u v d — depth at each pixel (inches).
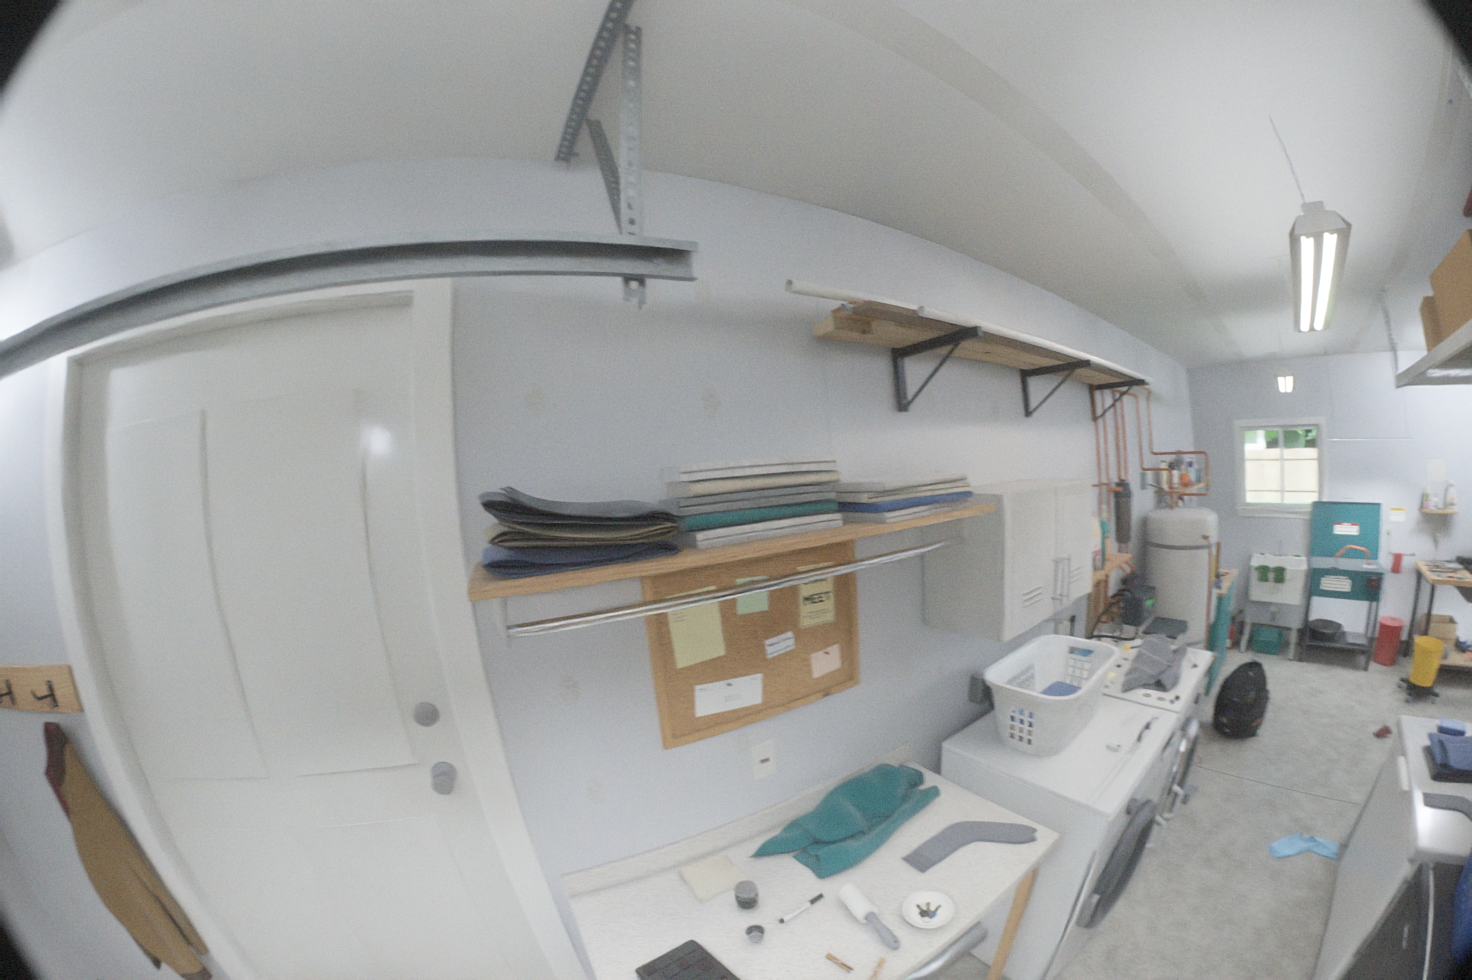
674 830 45.32
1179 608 91.83
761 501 38.33
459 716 35.16
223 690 25.77
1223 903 39.16
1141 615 88.89
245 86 13.96
